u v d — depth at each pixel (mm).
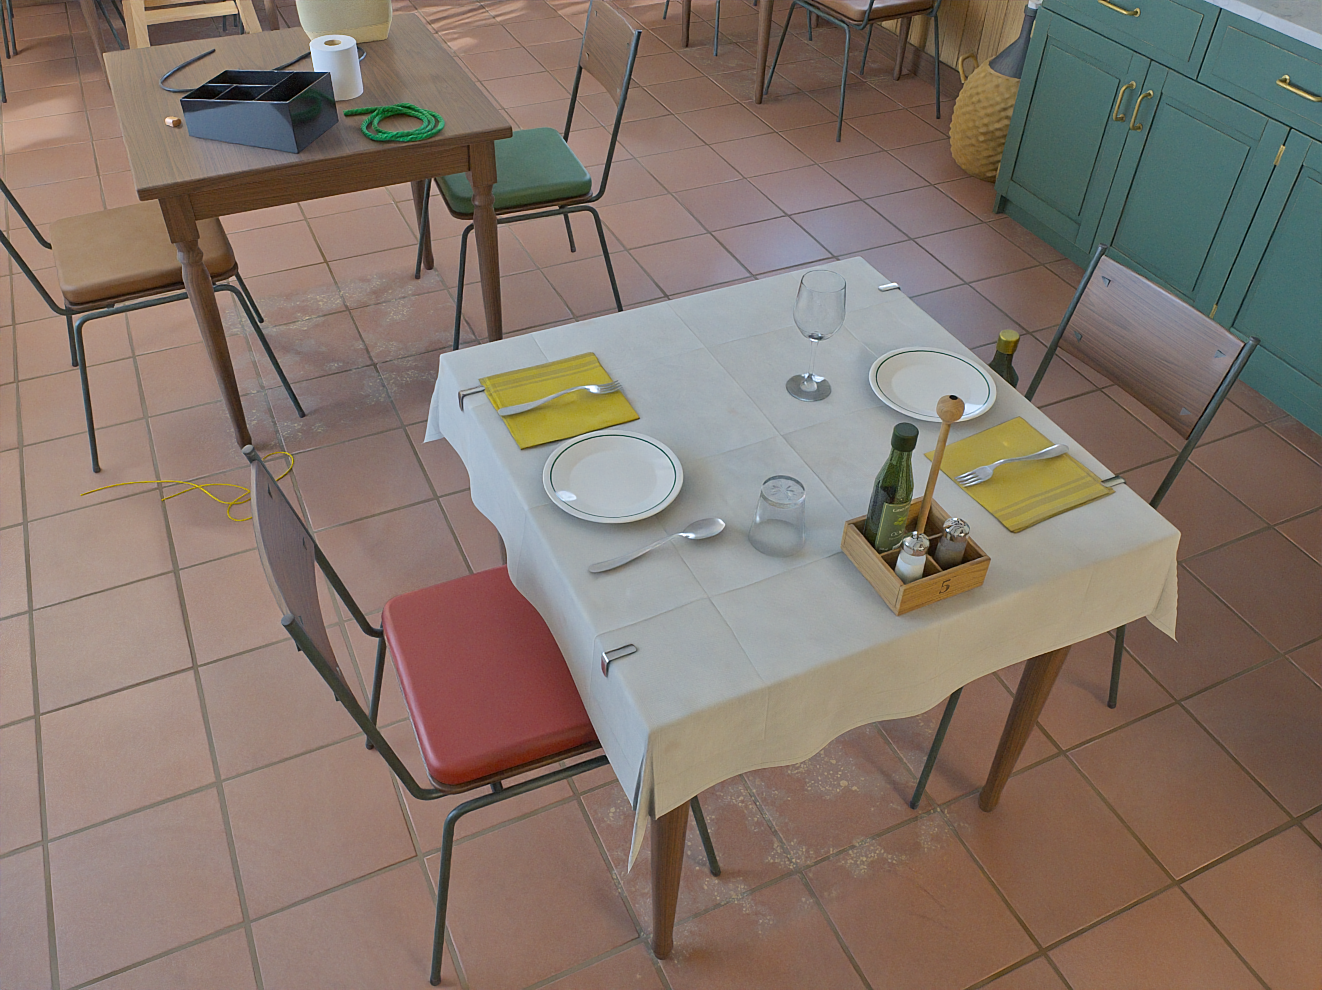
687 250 3550
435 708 1625
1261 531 2625
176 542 2514
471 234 3595
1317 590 2482
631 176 3931
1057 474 1601
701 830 1835
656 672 1316
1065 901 1910
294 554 1517
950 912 1891
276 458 2743
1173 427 1890
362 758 2096
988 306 3341
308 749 2108
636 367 1779
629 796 1354
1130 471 2779
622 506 1522
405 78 2646
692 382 1752
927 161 4075
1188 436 1866
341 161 2343
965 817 2029
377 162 2430
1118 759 2132
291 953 1812
